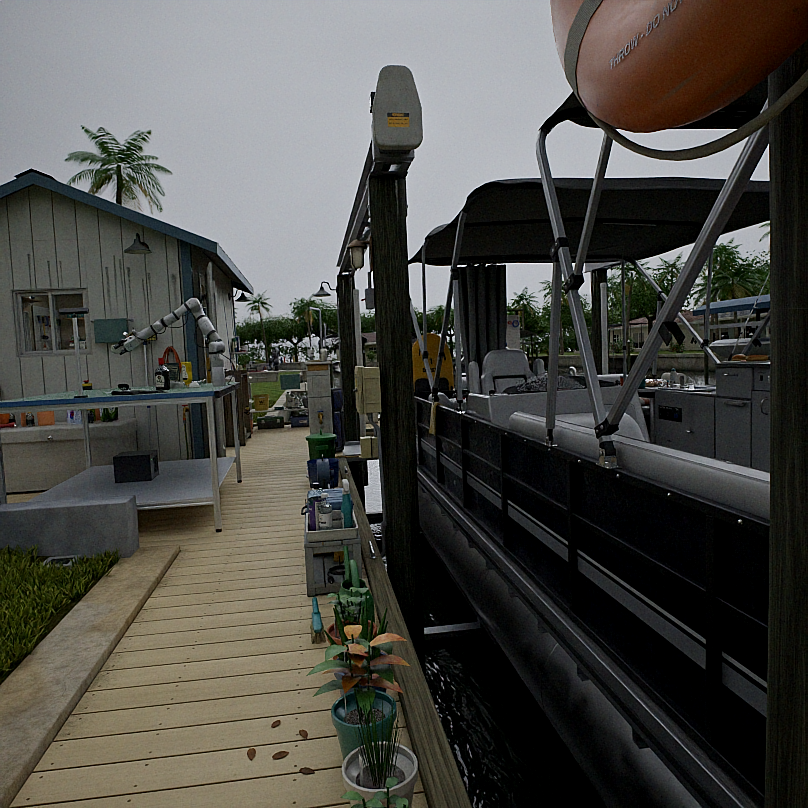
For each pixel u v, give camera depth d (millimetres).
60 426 5278
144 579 2911
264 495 4829
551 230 5301
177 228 5685
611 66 519
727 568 1456
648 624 1828
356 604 2159
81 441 5312
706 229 1408
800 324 489
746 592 1393
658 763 1926
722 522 1464
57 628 2390
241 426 7726
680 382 5611
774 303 530
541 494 2608
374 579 2776
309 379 5776
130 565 3129
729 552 1446
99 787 1518
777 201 514
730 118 2636
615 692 1935
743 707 1420
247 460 6592
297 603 2650
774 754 549
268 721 1781
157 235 5850
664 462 1744
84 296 5812
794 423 502
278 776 1539
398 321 3550
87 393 4272
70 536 3206
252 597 2739
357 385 3514
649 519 1796
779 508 532
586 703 2368
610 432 1963
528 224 5093
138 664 2156
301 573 3023
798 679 510
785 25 369
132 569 3064
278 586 2861
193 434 6013
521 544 2961
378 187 3498
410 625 3687
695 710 1610
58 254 5729
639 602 1875
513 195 3758
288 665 2110
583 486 2234
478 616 4197
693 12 410
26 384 5766
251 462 6449
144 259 5848
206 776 1548
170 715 1830
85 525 3213
